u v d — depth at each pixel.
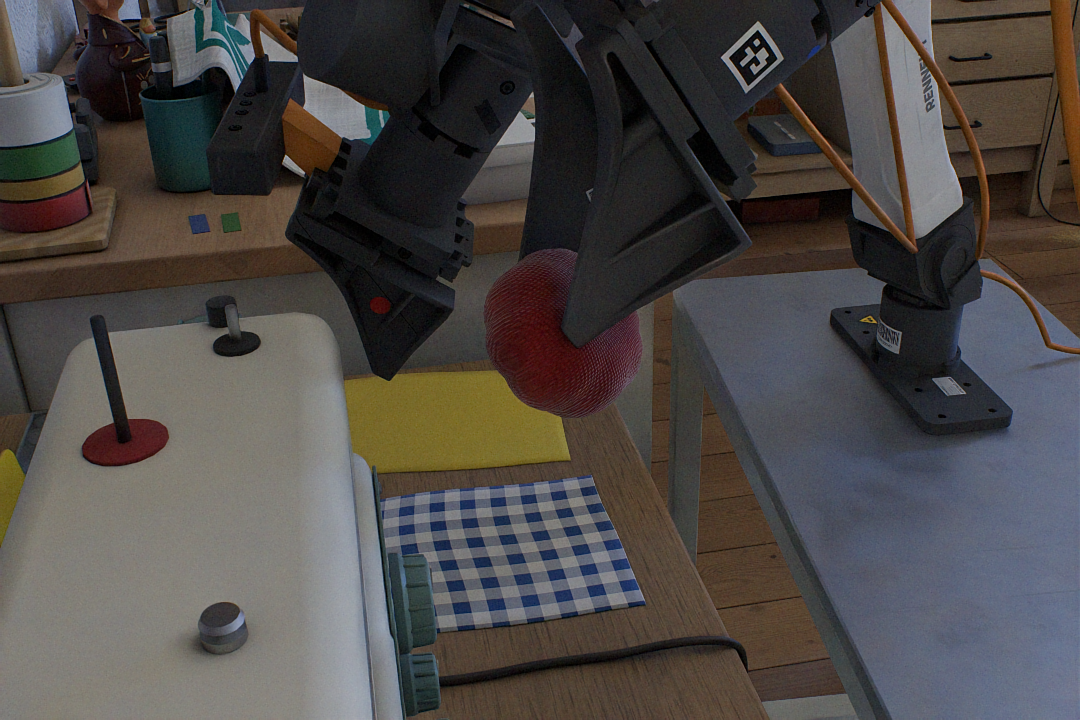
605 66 0.408
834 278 1.117
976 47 2.947
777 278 1.121
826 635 0.731
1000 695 0.639
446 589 0.757
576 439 0.912
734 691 0.670
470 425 0.934
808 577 0.760
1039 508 0.786
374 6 0.552
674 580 0.759
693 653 0.699
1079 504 0.789
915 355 0.921
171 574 0.328
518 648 0.708
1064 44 0.335
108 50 1.289
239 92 0.641
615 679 0.682
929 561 0.741
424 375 1.008
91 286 0.980
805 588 0.768
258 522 0.348
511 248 1.034
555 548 0.791
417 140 0.619
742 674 0.682
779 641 1.783
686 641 0.695
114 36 1.289
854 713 1.358
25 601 0.320
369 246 0.639
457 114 0.608
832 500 0.802
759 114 3.381
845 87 0.807
